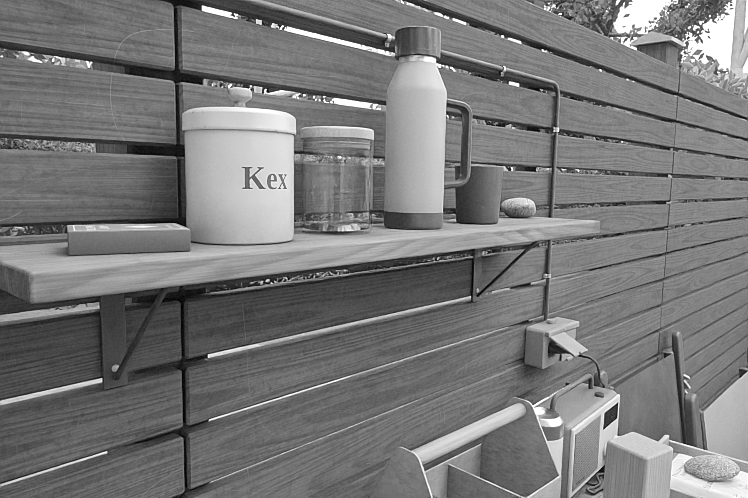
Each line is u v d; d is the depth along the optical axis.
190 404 0.670
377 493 0.806
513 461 0.963
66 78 0.545
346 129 0.649
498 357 1.144
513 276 1.153
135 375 0.637
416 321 0.949
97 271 0.414
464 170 0.800
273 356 0.748
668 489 0.901
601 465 1.114
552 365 1.312
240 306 0.705
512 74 1.070
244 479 0.735
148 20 0.594
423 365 0.976
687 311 2.000
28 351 0.543
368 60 0.818
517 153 1.121
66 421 0.574
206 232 0.553
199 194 0.552
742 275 2.517
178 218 0.653
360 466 0.886
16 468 0.546
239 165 0.542
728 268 2.338
